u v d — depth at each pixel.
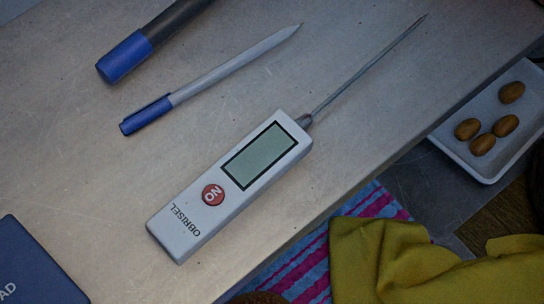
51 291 0.486
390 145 0.542
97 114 0.546
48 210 0.522
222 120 0.546
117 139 0.540
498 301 1.043
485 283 1.042
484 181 1.107
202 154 0.537
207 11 0.576
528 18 0.578
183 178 0.531
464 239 1.099
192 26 0.571
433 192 1.123
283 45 0.567
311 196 0.529
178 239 0.498
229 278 0.509
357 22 0.575
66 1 0.576
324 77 0.559
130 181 0.530
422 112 0.551
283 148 0.520
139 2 0.577
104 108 0.548
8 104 0.547
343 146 0.541
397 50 0.567
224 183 0.512
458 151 1.141
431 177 1.130
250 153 0.518
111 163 0.534
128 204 0.524
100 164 0.534
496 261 1.051
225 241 0.517
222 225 0.514
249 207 0.525
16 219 0.504
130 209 0.523
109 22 0.571
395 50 0.567
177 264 0.511
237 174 0.513
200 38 0.568
